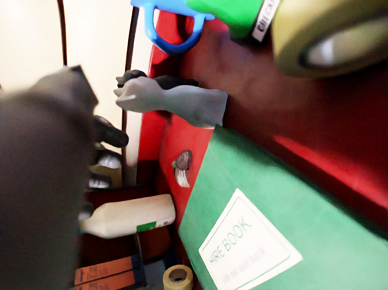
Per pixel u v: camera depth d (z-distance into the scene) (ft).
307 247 0.197
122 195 1.324
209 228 0.457
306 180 0.253
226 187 0.386
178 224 0.876
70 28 0.496
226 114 0.479
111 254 2.265
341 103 0.205
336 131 0.215
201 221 0.503
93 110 0.192
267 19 0.288
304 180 0.257
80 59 0.592
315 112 0.245
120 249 2.262
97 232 0.665
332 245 0.166
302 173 0.268
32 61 0.497
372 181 0.168
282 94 0.305
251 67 0.379
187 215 0.608
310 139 0.255
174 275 0.706
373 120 0.168
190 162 0.719
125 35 0.618
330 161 0.223
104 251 2.063
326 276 0.167
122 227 0.714
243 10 0.263
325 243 0.175
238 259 0.334
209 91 0.439
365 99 0.175
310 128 0.255
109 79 0.715
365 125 0.177
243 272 0.315
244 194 0.328
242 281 0.315
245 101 0.404
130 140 1.096
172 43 0.753
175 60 0.823
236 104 0.436
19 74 0.499
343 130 0.205
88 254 1.914
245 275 0.308
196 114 0.429
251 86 0.383
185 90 0.395
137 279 1.075
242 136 0.406
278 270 0.236
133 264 1.172
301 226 0.211
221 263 0.394
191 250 0.577
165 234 2.640
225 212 0.386
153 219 0.806
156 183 1.379
